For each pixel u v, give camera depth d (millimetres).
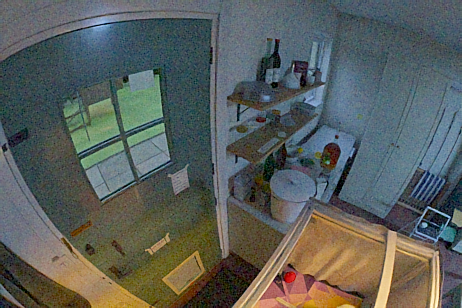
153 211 773
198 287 1374
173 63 616
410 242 493
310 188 1078
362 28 1900
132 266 717
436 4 585
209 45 716
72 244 408
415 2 740
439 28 934
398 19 1320
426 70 1336
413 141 1688
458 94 1533
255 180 1420
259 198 1320
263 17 907
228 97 926
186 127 793
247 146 1109
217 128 942
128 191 627
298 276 924
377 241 541
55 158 337
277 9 970
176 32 566
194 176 950
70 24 250
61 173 363
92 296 473
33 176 264
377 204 2222
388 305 549
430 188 2011
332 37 1995
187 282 1300
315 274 907
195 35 638
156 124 660
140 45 478
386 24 1692
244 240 1414
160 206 805
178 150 799
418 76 1418
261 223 1168
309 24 1379
